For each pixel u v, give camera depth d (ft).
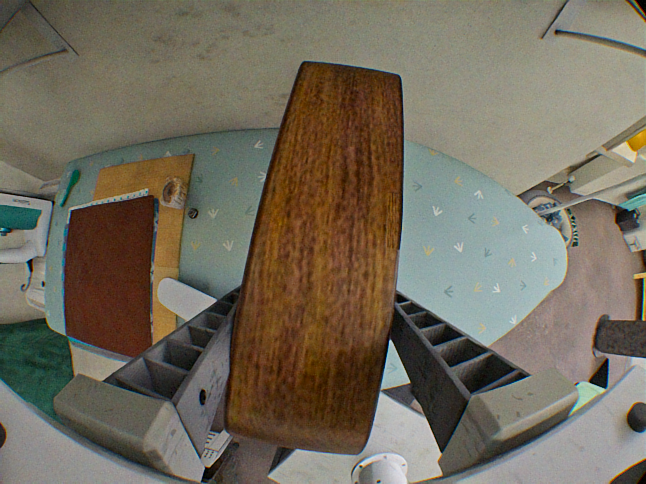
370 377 0.223
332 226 0.259
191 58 0.759
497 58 0.640
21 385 0.931
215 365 0.188
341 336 0.233
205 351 0.178
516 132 1.062
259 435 0.213
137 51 0.647
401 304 0.279
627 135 0.610
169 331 0.996
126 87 0.830
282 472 1.431
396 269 0.249
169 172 1.113
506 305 0.958
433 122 1.152
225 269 1.039
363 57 0.794
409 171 1.071
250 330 0.234
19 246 1.340
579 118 0.744
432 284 0.993
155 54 0.692
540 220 1.009
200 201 1.091
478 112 0.995
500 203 1.032
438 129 1.205
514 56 0.596
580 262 3.587
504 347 3.479
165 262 1.044
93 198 1.125
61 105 0.773
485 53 0.639
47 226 1.185
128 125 1.128
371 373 0.224
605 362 3.037
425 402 0.174
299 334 0.233
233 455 3.093
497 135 1.139
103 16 0.419
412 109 1.077
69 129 0.998
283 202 0.265
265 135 1.127
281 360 0.227
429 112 1.077
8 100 0.501
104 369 2.460
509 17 0.440
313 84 0.307
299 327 0.235
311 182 0.270
